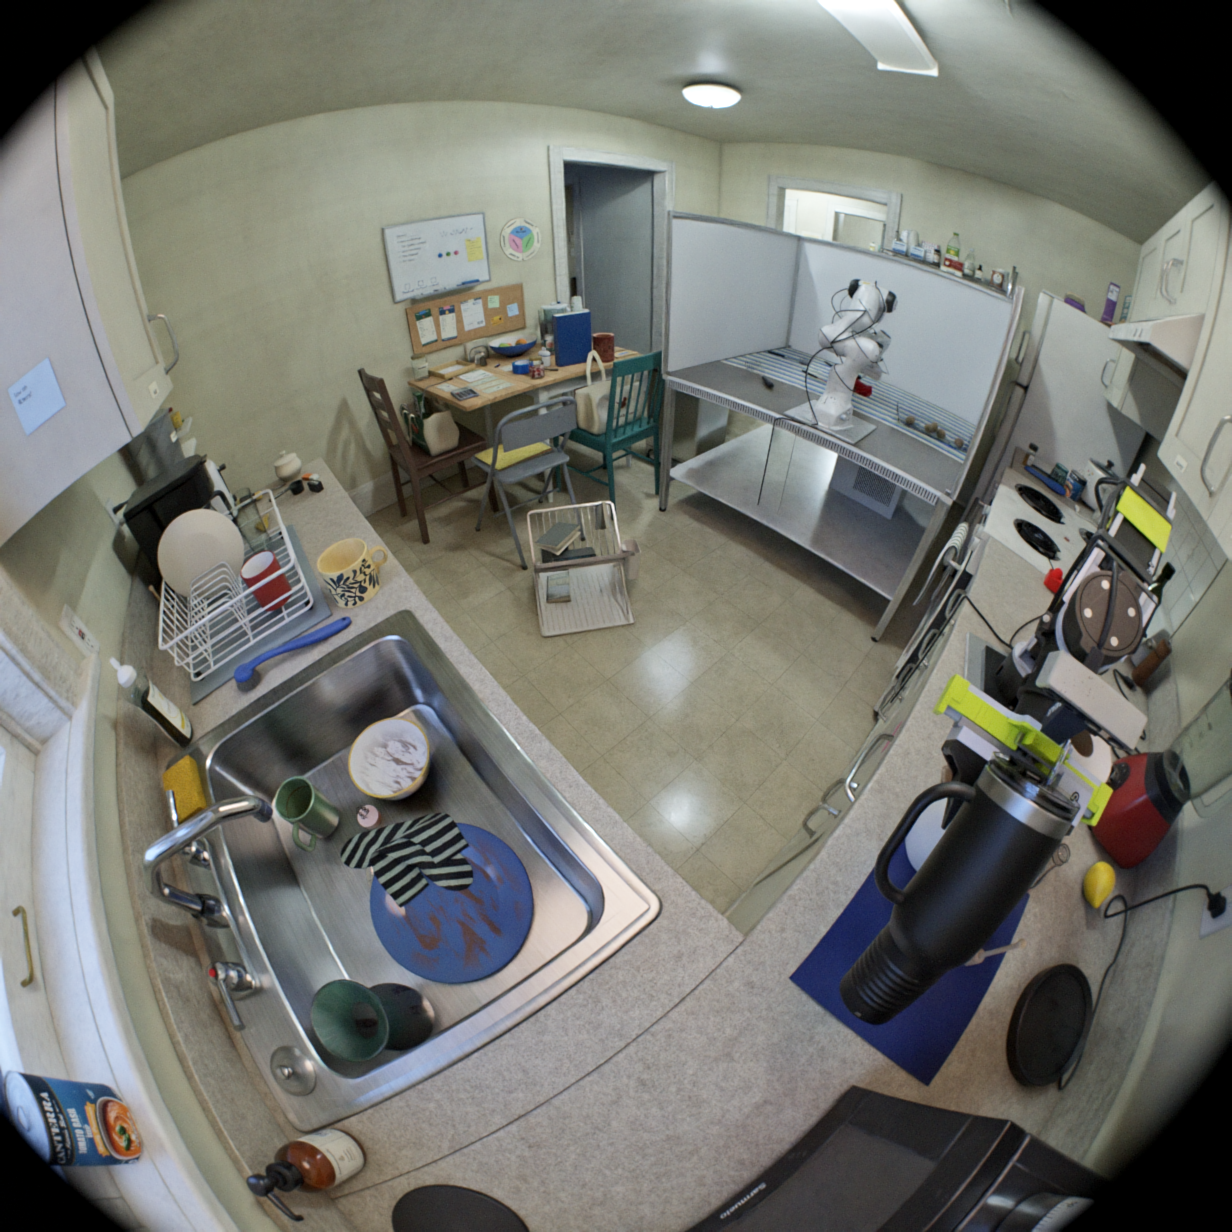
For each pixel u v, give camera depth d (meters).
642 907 0.451
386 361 2.164
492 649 1.900
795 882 0.459
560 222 2.187
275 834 0.646
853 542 1.974
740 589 2.099
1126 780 0.355
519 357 2.395
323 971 0.467
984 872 0.184
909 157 1.415
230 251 1.202
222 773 0.586
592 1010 0.373
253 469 1.979
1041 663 0.243
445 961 0.532
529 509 2.583
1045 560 0.856
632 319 3.519
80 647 0.448
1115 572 0.169
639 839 0.509
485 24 0.572
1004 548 0.883
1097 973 0.239
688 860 1.302
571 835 0.513
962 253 1.649
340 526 0.974
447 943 0.557
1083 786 0.193
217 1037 0.266
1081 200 0.648
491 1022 0.359
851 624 1.932
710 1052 0.330
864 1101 0.224
